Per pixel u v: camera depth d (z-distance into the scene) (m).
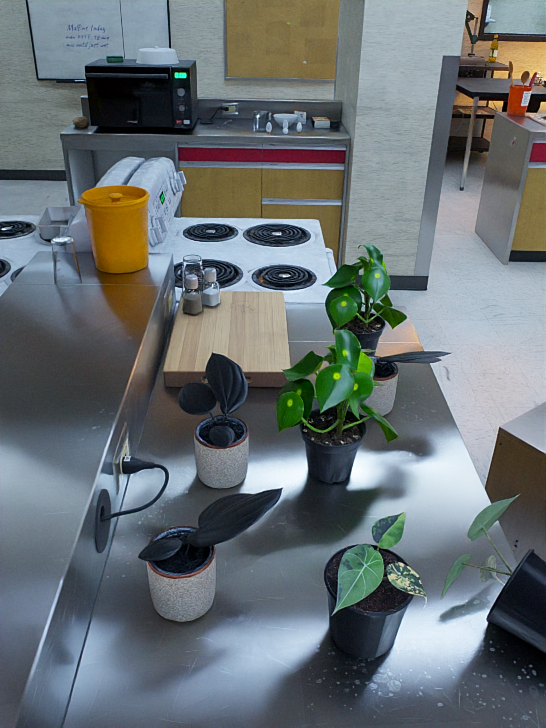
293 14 5.638
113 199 1.576
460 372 3.323
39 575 0.793
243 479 1.180
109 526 1.013
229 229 2.375
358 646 0.855
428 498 1.145
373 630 0.830
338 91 4.526
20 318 1.392
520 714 0.805
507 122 4.554
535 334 3.706
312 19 5.659
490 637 0.901
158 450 1.247
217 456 1.112
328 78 5.900
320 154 3.910
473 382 3.241
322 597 0.956
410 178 3.852
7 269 1.988
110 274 1.610
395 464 1.225
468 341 3.616
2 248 2.160
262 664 0.859
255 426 1.321
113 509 1.056
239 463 1.137
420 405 1.400
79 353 1.267
